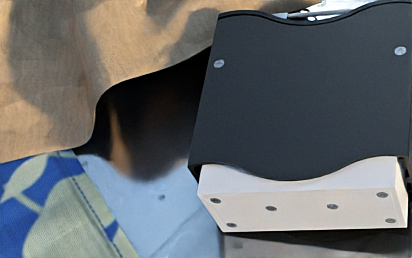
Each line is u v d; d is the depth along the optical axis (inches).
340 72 11.66
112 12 12.93
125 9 13.12
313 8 14.99
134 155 13.14
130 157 13.12
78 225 12.31
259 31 12.30
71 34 14.76
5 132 13.34
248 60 12.06
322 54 11.88
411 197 11.95
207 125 11.61
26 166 13.01
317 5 15.01
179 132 13.39
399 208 11.26
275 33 12.23
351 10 12.19
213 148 11.40
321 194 11.04
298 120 11.38
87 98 13.52
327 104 11.43
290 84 11.71
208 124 11.62
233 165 11.24
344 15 12.17
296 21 12.27
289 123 11.38
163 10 13.54
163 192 12.70
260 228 12.02
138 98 13.85
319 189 10.93
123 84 14.06
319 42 11.99
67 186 12.74
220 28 12.48
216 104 11.77
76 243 12.13
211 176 11.33
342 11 12.95
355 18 12.10
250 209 11.53
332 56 11.83
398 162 11.11
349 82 11.55
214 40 12.38
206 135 11.53
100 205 12.51
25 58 14.21
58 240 12.16
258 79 11.86
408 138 10.94
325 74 11.69
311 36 12.08
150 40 12.82
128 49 12.62
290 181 11.07
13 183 12.82
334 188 10.90
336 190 10.93
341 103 11.40
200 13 13.04
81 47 12.89
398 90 11.34
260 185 11.12
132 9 13.25
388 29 11.89
